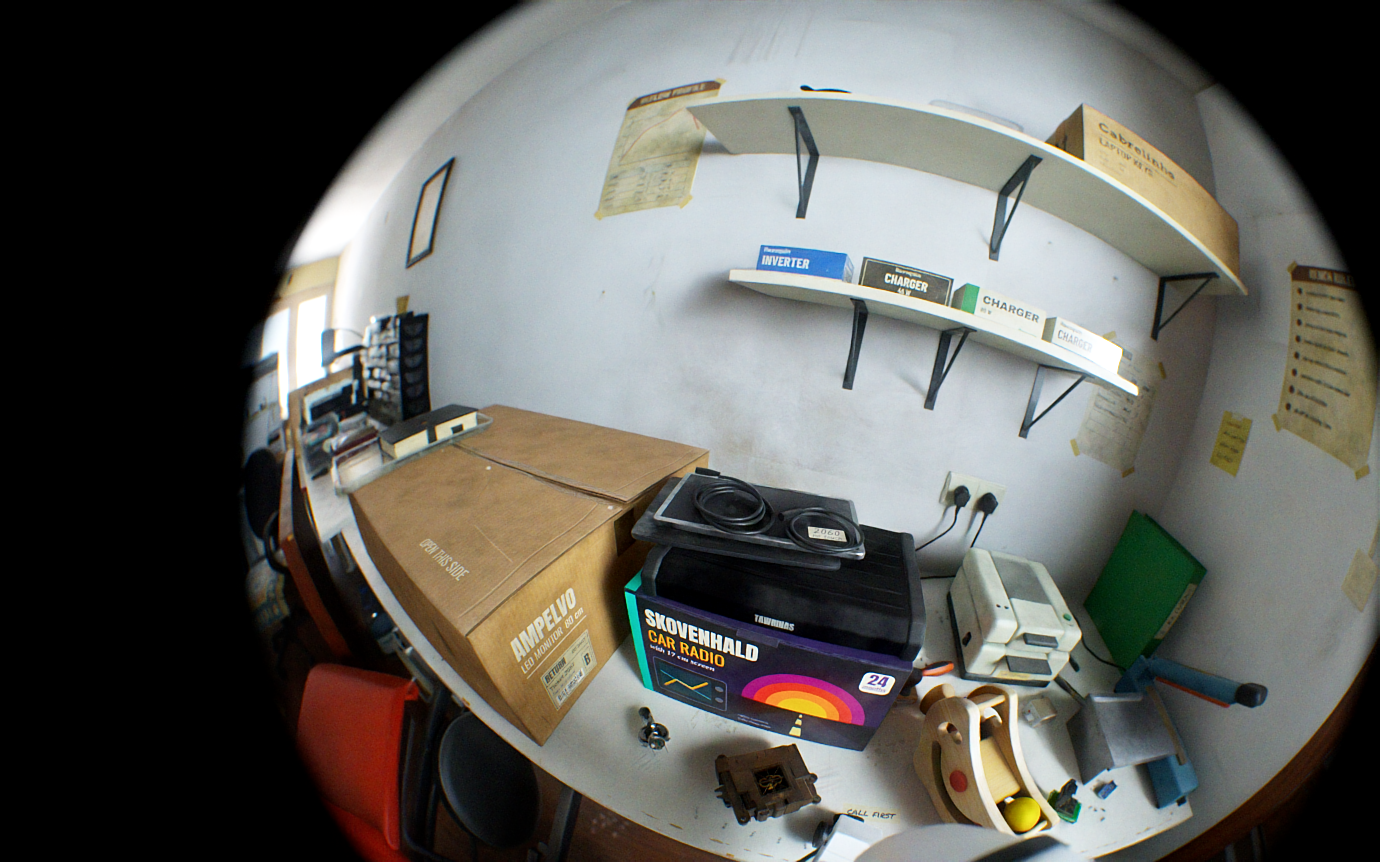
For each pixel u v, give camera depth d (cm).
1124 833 24.5
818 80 44.3
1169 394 59.8
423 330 82.3
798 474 86.1
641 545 53.1
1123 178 28.0
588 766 31.4
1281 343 24.3
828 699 38.6
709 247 67.0
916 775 40.1
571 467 52.7
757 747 41.4
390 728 26.0
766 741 42.6
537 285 74.4
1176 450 64.4
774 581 37.6
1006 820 25.9
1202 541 54.0
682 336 76.6
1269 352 29.1
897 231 60.5
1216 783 22.5
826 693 38.2
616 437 68.8
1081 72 24.7
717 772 33.7
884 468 82.1
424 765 32.4
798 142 44.1
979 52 31.5
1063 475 74.7
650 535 38.2
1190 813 21.3
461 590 24.4
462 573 26.2
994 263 59.4
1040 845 6.9
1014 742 33.5
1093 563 81.9
